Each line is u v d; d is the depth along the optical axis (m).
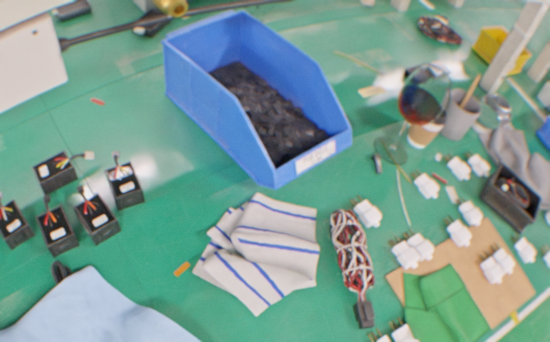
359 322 0.718
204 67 0.847
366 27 0.959
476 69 0.938
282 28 0.939
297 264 0.739
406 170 0.818
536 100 0.923
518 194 0.787
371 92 0.880
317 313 0.731
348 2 0.993
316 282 0.746
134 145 0.824
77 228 0.773
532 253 0.753
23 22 0.332
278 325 0.725
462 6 1.046
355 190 0.799
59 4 0.326
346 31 0.948
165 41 0.718
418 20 0.972
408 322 0.719
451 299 0.734
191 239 0.766
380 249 0.766
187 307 0.732
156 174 0.804
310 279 0.706
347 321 0.728
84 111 0.852
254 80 0.851
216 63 0.856
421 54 0.937
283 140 0.802
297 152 0.796
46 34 0.349
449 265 0.752
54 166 0.769
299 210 0.782
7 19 0.313
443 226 0.783
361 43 0.935
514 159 0.808
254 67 0.859
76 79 0.880
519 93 0.924
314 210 0.783
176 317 0.727
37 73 0.388
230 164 0.811
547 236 0.789
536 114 0.903
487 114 0.832
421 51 0.942
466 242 0.755
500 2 1.098
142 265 0.752
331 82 0.884
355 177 0.808
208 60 0.834
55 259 0.755
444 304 0.723
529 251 0.754
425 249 0.741
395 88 0.889
